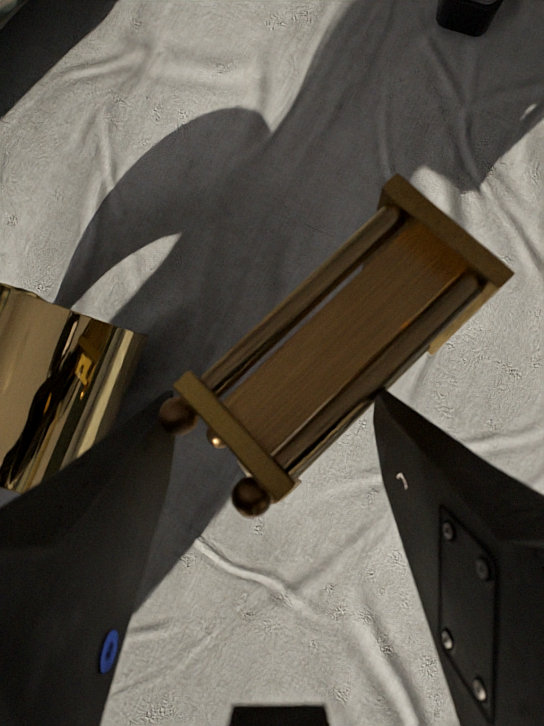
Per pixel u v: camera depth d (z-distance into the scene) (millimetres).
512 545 68
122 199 234
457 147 233
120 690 212
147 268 230
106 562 88
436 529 91
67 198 234
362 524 217
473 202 230
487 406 221
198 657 213
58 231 233
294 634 213
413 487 100
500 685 74
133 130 237
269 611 214
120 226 232
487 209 230
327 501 218
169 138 236
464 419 221
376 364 105
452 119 235
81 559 79
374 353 111
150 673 212
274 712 54
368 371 105
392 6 241
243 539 217
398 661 211
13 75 241
